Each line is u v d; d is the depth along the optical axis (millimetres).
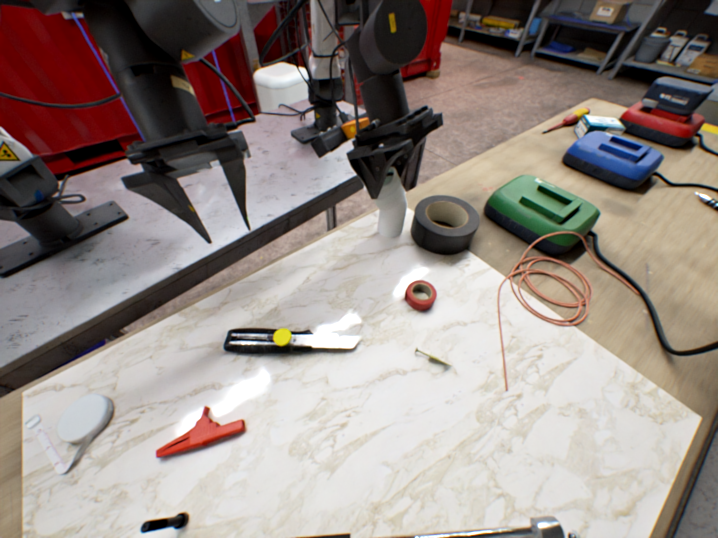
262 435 319
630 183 609
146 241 494
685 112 712
